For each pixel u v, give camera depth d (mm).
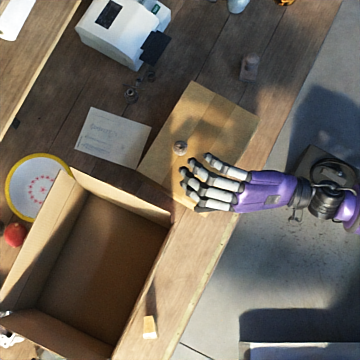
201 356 2523
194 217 1762
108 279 1728
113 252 1743
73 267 1737
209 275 1727
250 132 1656
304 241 2610
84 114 1835
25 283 1513
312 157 2380
